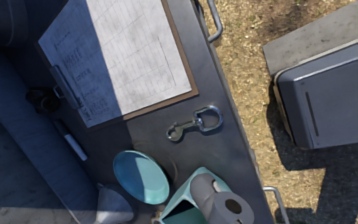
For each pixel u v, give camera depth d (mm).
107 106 270
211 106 187
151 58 199
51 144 369
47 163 351
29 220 322
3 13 242
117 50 215
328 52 621
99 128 308
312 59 620
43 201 350
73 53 252
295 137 739
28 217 322
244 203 64
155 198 303
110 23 203
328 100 586
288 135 927
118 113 266
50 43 265
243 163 211
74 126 349
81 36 231
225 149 214
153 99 224
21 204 319
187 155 246
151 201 304
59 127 349
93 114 296
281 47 775
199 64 182
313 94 597
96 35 219
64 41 250
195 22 166
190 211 226
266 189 338
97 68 244
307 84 593
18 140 320
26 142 330
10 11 247
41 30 267
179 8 167
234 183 231
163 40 183
